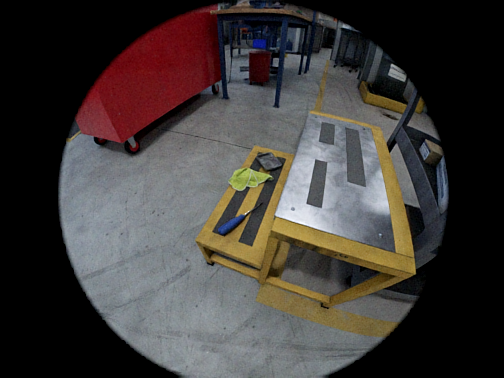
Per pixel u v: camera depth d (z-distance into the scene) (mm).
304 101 1975
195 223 879
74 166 1166
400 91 1896
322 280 710
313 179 423
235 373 492
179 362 501
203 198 986
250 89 2194
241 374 491
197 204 957
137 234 825
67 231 799
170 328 577
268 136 1432
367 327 580
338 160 477
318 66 3433
